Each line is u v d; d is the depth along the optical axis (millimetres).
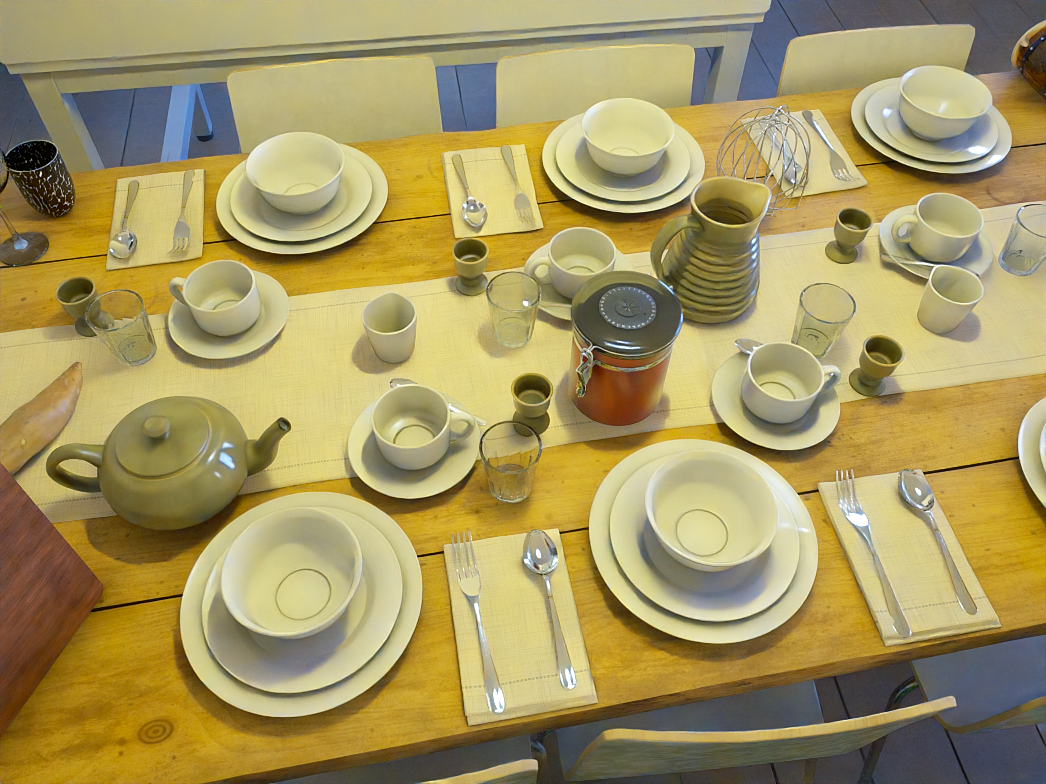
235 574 907
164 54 1460
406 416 1086
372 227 1321
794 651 936
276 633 853
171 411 987
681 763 991
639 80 1521
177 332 1168
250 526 922
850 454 1086
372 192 1339
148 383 1140
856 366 1169
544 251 1265
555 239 1207
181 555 995
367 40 1491
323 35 1467
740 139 1457
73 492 1041
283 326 1201
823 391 1104
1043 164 1427
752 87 2827
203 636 918
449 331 1198
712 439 1097
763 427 1098
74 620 930
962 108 1444
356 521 992
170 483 943
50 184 1265
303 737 878
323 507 1000
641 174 1380
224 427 992
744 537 978
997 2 3152
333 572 954
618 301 1021
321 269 1267
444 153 1418
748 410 1114
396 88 1487
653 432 1103
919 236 1247
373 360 1167
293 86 1461
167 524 958
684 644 939
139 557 993
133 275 1256
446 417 1049
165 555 995
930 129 1392
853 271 1275
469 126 2690
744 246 1122
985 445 1096
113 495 953
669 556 986
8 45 1406
